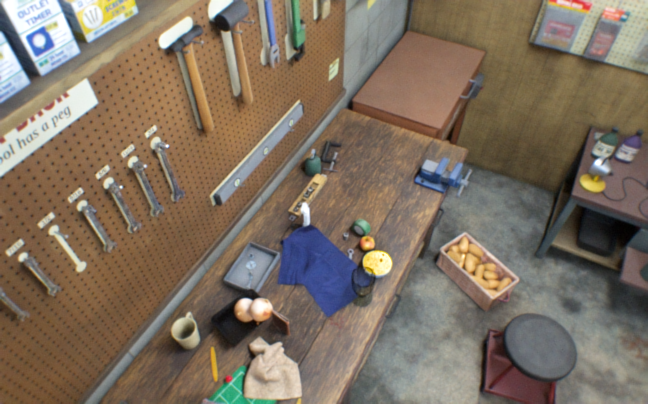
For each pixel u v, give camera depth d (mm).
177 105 1357
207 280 1877
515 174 3407
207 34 1360
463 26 2835
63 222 1153
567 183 3171
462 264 2834
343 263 1920
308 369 1649
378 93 2583
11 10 656
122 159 1247
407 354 2607
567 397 2461
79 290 1289
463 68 2723
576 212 3013
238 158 1764
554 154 3141
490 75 2969
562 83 2785
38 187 1053
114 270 1386
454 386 2498
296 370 1629
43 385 1300
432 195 2159
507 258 3006
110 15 807
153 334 1737
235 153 1732
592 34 2498
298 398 1588
